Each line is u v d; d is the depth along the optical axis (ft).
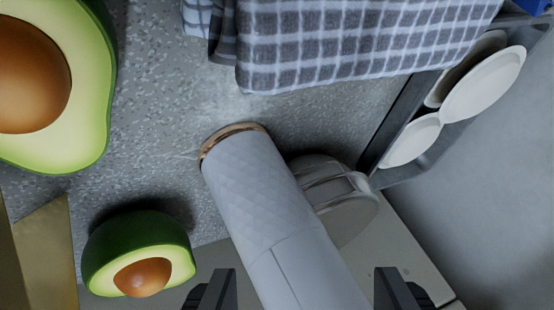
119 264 0.939
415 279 1.740
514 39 1.250
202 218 1.291
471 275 1.959
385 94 1.222
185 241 1.041
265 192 0.875
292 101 1.029
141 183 1.000
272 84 0.538
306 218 0.858
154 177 1.006
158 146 0.923
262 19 0.486
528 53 1.235
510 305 1.810
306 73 0.562
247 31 0.493
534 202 1.635
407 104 1.210
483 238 1.865
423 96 1.129
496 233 1.804
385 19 0.591
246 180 0.896
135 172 0.956
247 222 0.860
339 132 1.272
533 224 1.655
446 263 2.077
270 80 0.532
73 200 0.931
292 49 0.529
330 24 0.547
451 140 1.548
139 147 0.896
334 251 0.837
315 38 0.544
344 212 1.155
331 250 0.830
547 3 0.941
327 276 0.776
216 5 0.565
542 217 1.618
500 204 1.763
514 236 1.734
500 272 1.823
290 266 0.787
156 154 0.941
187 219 1.250
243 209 0.872
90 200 0.959
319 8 0.531
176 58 0.754
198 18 0.636
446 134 1.556
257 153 0.938
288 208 0.857
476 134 1.800
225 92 0.887
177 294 1.414
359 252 1.751
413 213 2.209
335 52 0.573
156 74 0.761
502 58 1.093
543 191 1.596
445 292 1.739
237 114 0.966
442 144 1.586
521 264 1.730
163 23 0.685
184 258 1.082
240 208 0.878
